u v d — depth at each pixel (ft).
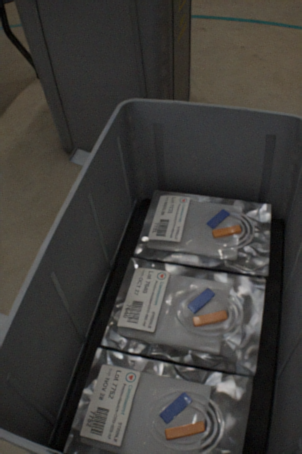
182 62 3.070
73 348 1.921
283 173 2.359
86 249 1.984
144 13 2.256
